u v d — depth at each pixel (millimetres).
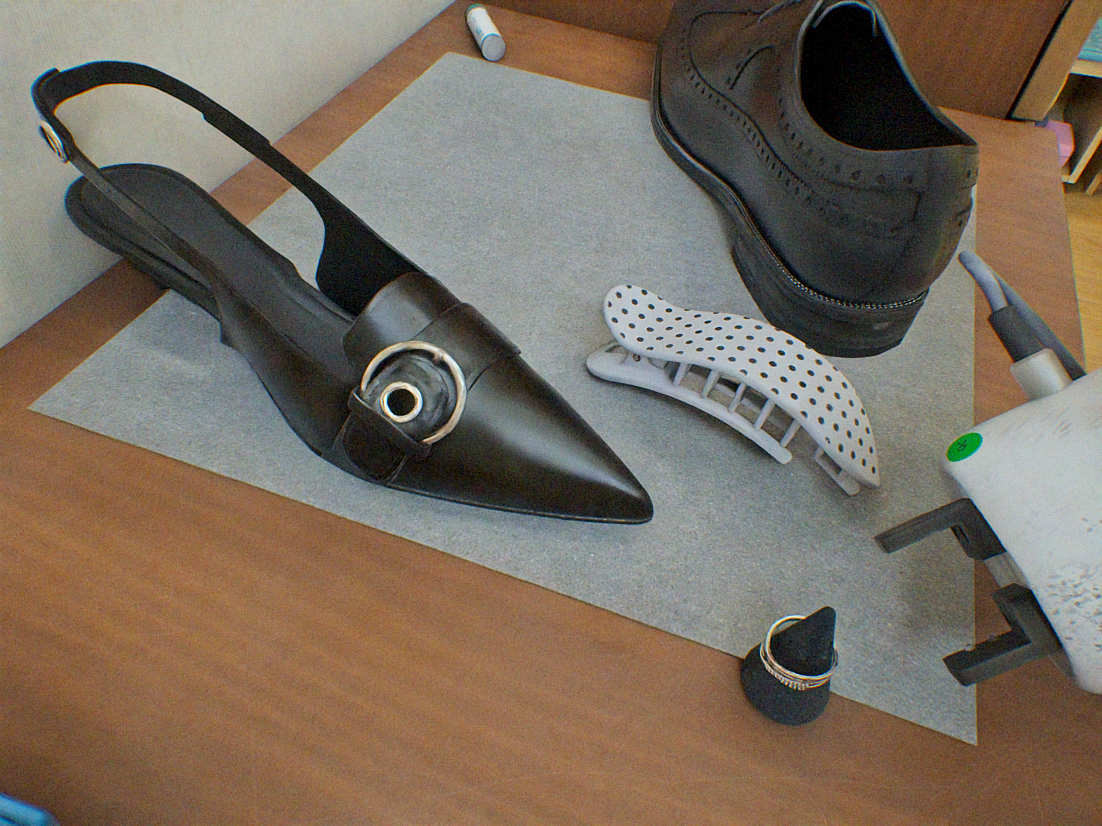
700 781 237
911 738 252
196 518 284
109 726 235
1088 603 207
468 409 279
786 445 303
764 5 502
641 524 297
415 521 289
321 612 263
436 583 274
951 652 273
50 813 219
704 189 460
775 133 372
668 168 473
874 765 246
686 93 461
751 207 396
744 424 306
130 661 248
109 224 326
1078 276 2175
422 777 232
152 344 338
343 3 489
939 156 312
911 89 367
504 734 242
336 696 245
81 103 339
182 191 345
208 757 231
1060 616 210
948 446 239
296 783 228
